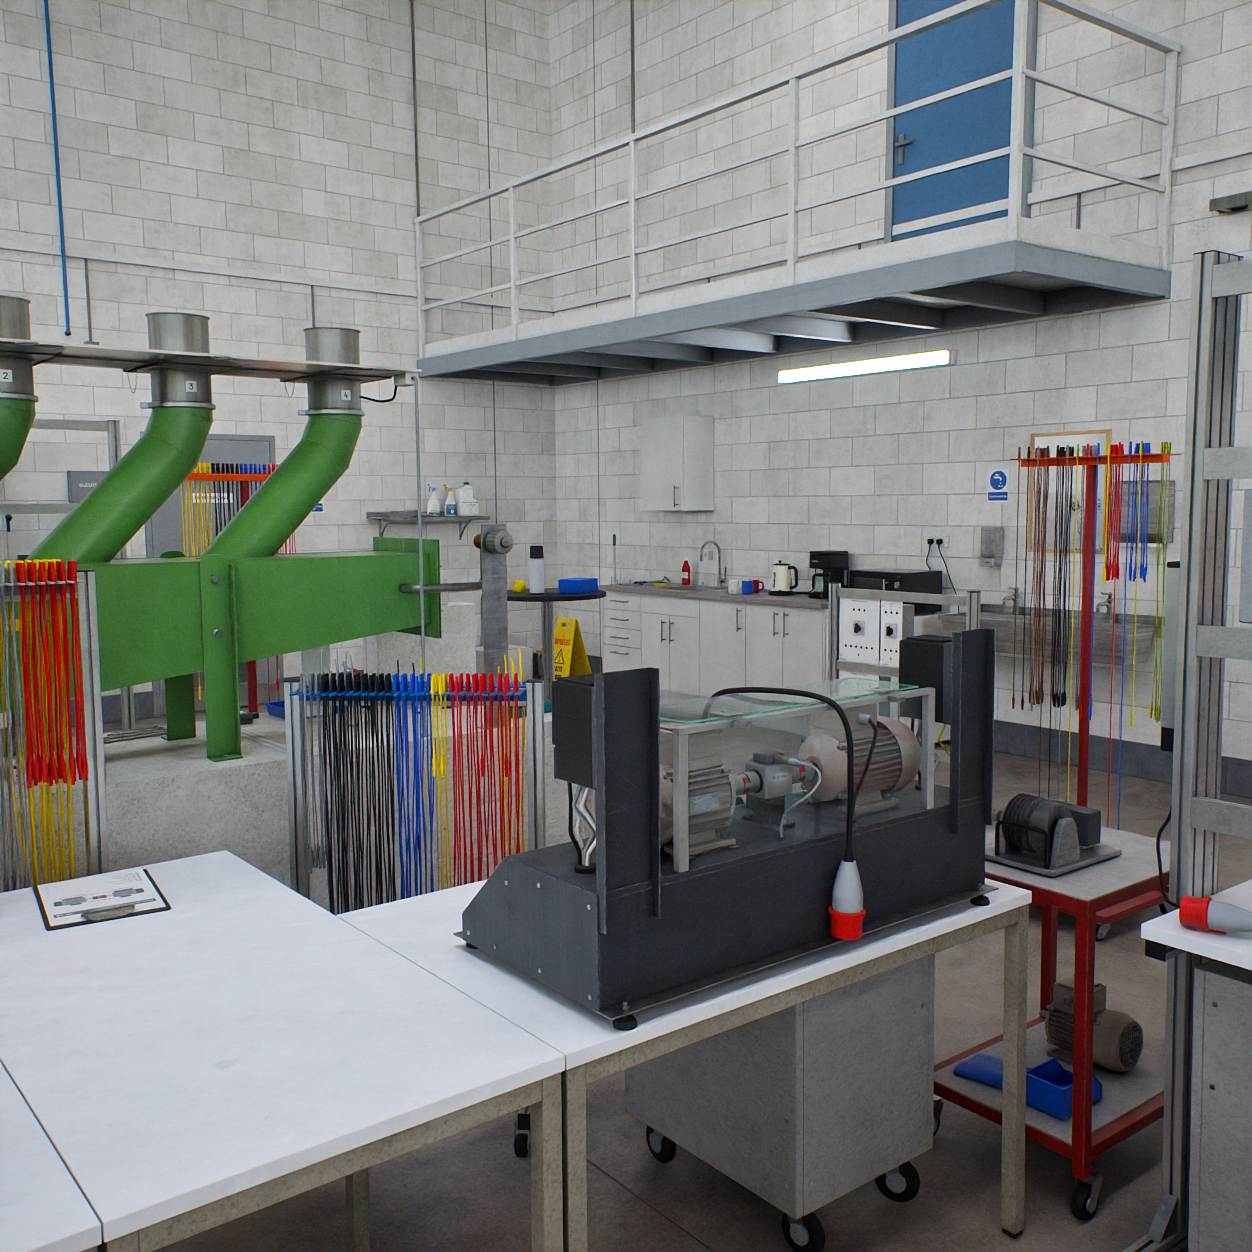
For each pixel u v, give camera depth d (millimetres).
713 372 9350
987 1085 2927
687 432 9219
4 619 2660
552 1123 1815
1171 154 6435
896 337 7918
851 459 8324
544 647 6641
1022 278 6574
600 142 10256
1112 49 6699
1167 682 2509
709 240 9289
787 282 6821
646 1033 1913
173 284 8888
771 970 2132
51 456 8465
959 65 7419
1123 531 6675
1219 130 6281
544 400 10958
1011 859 2819
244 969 2162
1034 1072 2855
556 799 3998
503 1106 1757
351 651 9959
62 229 8356
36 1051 1855
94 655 2810
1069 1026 3045
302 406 9553
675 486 9283
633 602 9384
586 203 10463
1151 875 2758
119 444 4909
